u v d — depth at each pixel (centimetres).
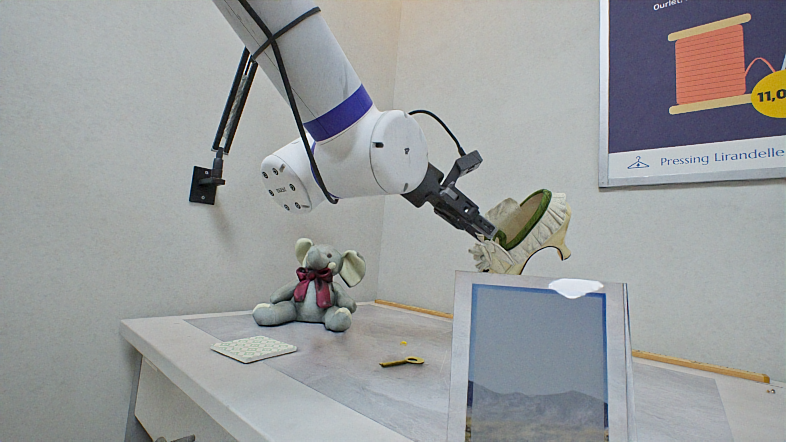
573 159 94.8
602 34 92.9
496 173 109.0
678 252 77.5
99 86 70.7
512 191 104.9
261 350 55.9
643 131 84.3
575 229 92.1
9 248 60.8
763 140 70.3
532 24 107.9
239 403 38.9
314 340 67.9
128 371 74.0
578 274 90.2
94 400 69.5
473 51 120.9
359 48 128.5
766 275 68.0
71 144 67.3
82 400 68.1
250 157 95.8
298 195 48.0
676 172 79.1
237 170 93.0
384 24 139.4
